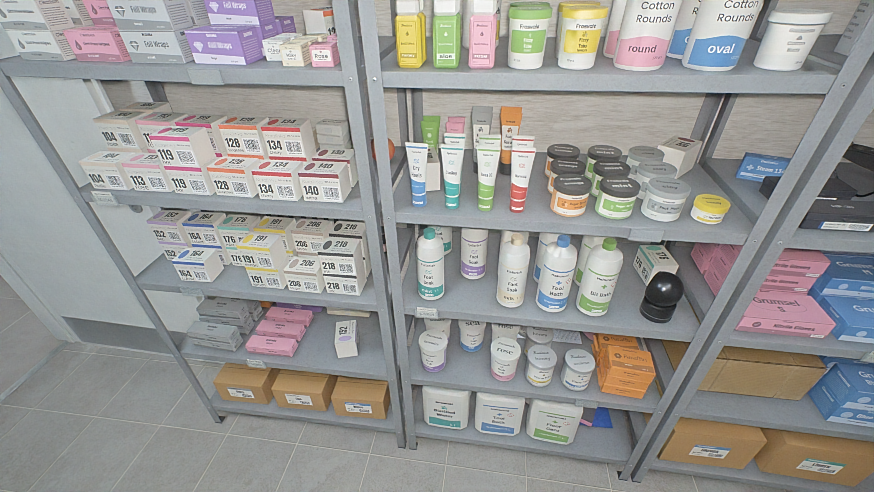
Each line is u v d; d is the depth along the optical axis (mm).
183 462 1725
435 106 1313
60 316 2134
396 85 844
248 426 1849
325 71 849
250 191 1100
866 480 1495
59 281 1947
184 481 1662
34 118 1058
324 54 858
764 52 766
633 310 1207
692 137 1240
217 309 1569
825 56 844
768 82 744
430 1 1142
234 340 1556
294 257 1312
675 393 1278
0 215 1737
